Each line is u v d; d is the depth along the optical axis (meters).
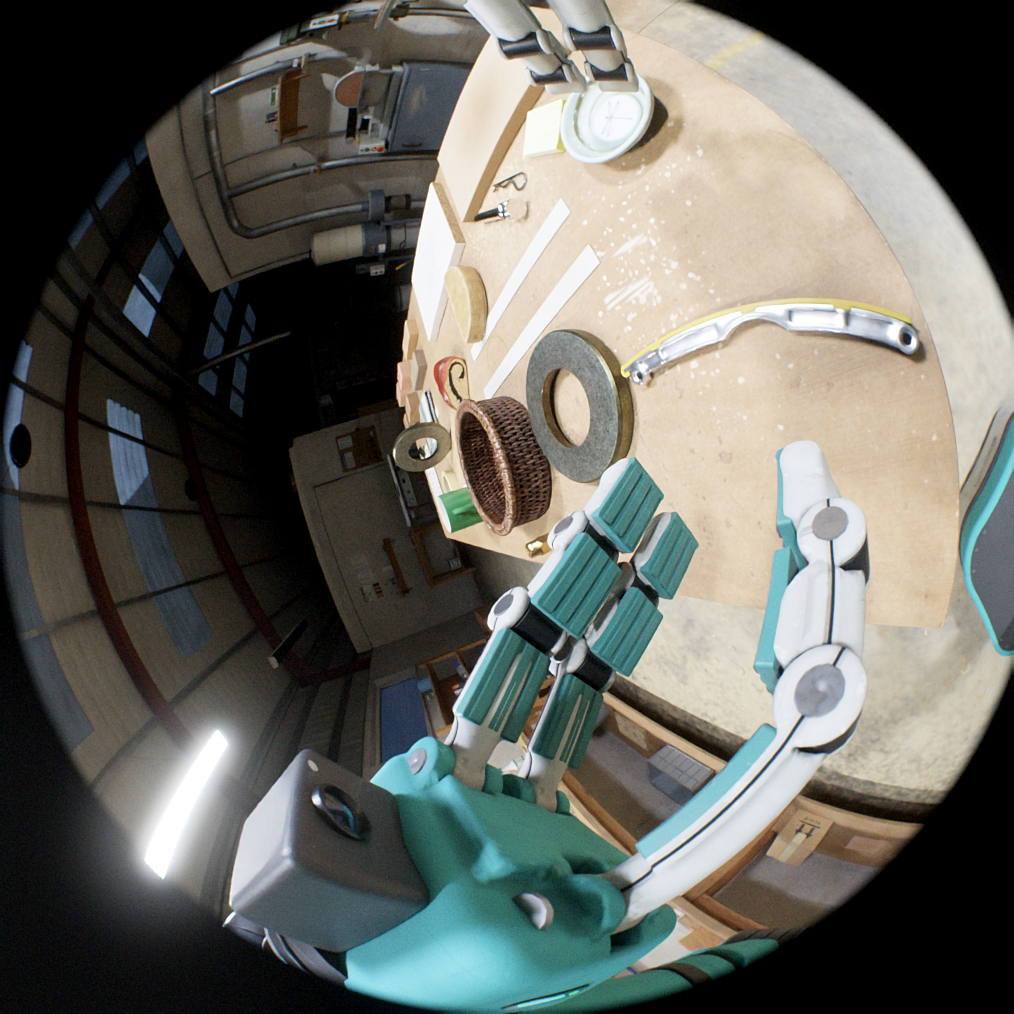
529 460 0.376
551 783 0.062
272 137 0.693
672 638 1.493
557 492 0.395
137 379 2.413
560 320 0.280
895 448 0.076
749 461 0.163
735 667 1.114
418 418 1.137
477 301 0.388
